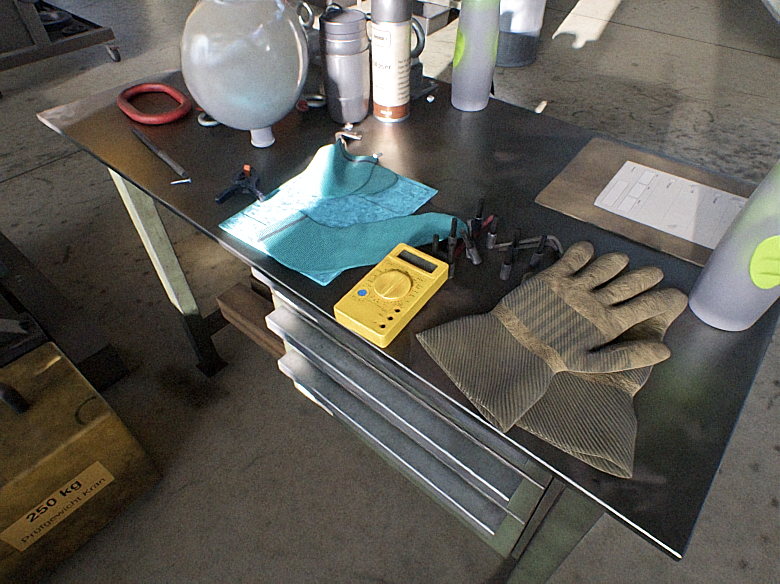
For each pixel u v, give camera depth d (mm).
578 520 554
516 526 644
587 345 483
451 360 493
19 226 1957
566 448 433
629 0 4042
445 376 489
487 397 454
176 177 743
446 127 851
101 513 1119
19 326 1343
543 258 612
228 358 1497
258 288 1362
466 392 468
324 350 691
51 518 1011
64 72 3037
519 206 689
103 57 3207
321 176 693
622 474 409
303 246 619
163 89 940
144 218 1054
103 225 1960
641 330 507
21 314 1384
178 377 1449
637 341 476
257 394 1407
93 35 2984
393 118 860
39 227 1952
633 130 2494
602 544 1124
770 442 1299
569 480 416
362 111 851
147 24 3662
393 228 645
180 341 1544
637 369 478
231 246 630
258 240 628
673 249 618
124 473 1115
